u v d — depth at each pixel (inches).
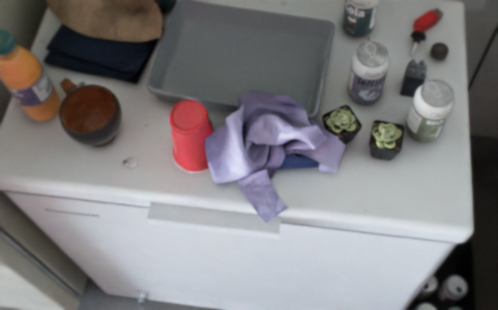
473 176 76.51
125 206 43.22
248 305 65.01
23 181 41.80
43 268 59.72
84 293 71.75
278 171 40.97
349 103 43.34
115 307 70.73
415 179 40.14
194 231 45.90
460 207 39.00
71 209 45.51
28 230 54.68
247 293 60.44
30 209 46.92
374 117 42.66
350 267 48.18
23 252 55.12
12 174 41.95
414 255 43.54
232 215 40.37
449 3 47.40
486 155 76.01
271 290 58.05
